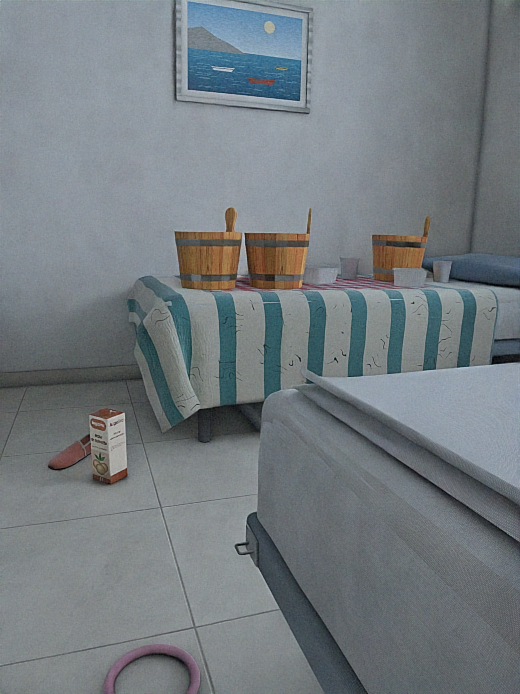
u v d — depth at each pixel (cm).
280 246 182.8
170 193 241.9
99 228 235.2
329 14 247.4
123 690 79.3
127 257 241.8
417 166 279.5
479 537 34.7
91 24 216.6
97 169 229.7
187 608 98.1
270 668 84.3
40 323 235.7
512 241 270.9
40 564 110.0
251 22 236.2
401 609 37.6
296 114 252.8
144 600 99.9
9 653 85.6
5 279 227.2
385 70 262.4
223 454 168.8
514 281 212.9
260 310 168.8
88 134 225.5
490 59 276.8
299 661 85.9
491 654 29.1
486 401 60.1
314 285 205.4
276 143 252.7
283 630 92.9
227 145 245.5
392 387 64.9
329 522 48.8
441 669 33.1
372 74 260.7
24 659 84.5
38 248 228.8
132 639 89.9
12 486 143.9
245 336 168.7
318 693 79.6
